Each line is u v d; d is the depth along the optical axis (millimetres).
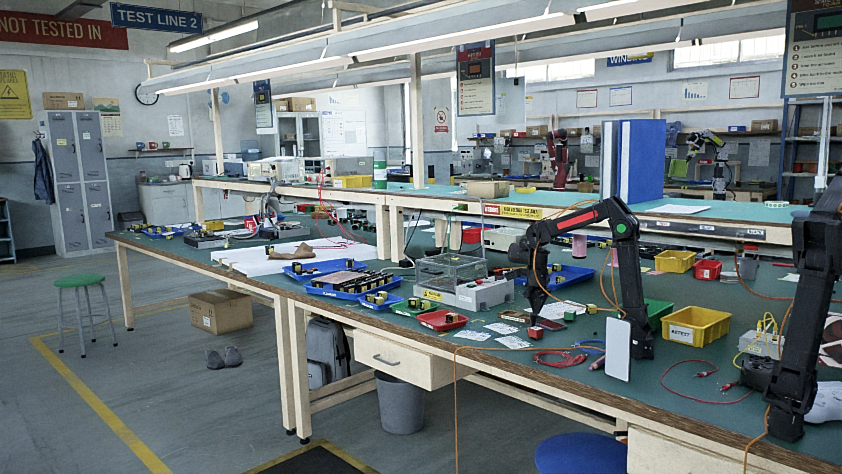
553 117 8538
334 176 3419
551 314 2066
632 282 1621
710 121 6994
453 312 2048
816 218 1188
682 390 1443
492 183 2548
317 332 3247
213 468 2545
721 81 6846
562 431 2778
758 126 6428
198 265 3154
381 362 2159
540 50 2908
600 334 1857
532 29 2062
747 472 1266
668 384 1479
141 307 4485
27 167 7395
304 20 5697
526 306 2179
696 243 2104
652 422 1433
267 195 3814
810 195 6362
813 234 1209
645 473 1443
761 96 6570
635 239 1598
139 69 8164
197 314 4431
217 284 5822
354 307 2227
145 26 5235
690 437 1369
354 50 2483
